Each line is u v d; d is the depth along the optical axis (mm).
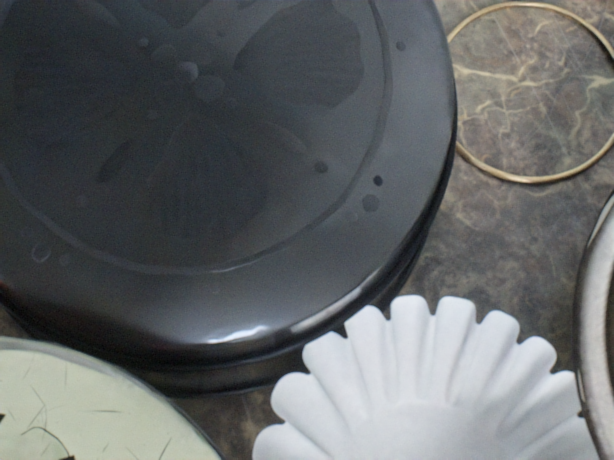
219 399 514
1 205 461
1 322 524
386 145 470
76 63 478
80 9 485
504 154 551
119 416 416
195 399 514
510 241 538
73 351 425
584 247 537
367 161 467
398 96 476
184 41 481
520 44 568
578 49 567
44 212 459
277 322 452
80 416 416
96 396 418
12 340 425
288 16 485
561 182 546
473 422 512
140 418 416
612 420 463
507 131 554
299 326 458
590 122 556
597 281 481
